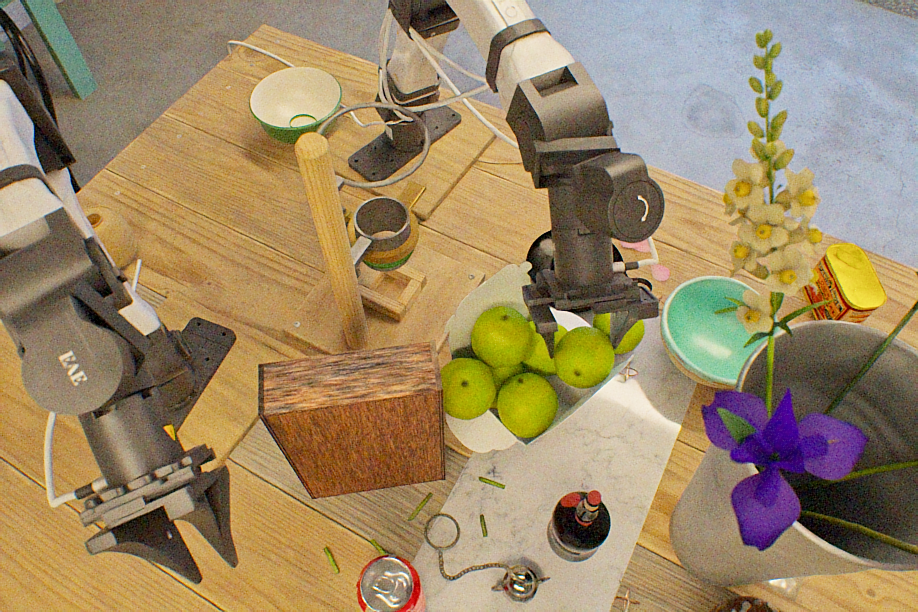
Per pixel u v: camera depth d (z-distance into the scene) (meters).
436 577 0.737
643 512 0.776
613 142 0.581
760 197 0.408
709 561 0.664
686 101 2.473
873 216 2.181
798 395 0.618
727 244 0.990
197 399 0.836
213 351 0.865
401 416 0.615
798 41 2.679
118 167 1.071
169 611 0.717
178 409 0.819
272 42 1.242
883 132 2.398
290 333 0.888
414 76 0.871
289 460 0.667
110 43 2.659
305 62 1.211
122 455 0.452
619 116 2.426
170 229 1.002
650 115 2.431
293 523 0.770
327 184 0.609
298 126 1.109
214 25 2.716
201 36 2.677
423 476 0.775
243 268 0.964
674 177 1.062
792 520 0.352
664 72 2.562
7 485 0.790
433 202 1.014
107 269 0.472
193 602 0.723
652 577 0.739
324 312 0.903
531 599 0.711
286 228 1.003
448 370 0.703
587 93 0.586
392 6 0.770
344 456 0.680
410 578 0.624
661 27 2.715
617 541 0.758
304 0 2.806
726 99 2.482
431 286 0.927
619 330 0.692
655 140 2.361
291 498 0.786
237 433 0.815
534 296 0.675
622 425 0.834
